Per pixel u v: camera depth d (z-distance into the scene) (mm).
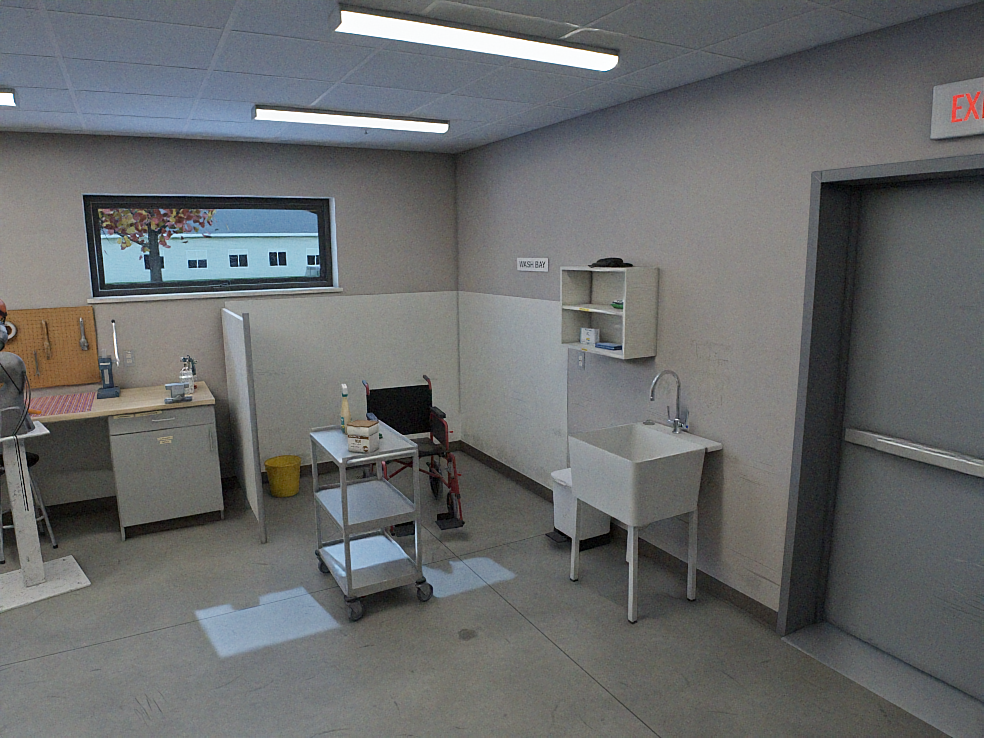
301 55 2761
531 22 2404
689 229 3402
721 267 3240
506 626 3232
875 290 2820
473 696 2712
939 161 2284
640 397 3868
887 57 2414
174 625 3241
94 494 4689
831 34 2510
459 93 3500
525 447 5093
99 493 4704
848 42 2542
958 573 2607
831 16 2310
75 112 3680
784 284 2930
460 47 2481
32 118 3783
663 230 3569
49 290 4374
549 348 4666
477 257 5499
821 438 2975
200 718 2572
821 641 3027
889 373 2800
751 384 3147
